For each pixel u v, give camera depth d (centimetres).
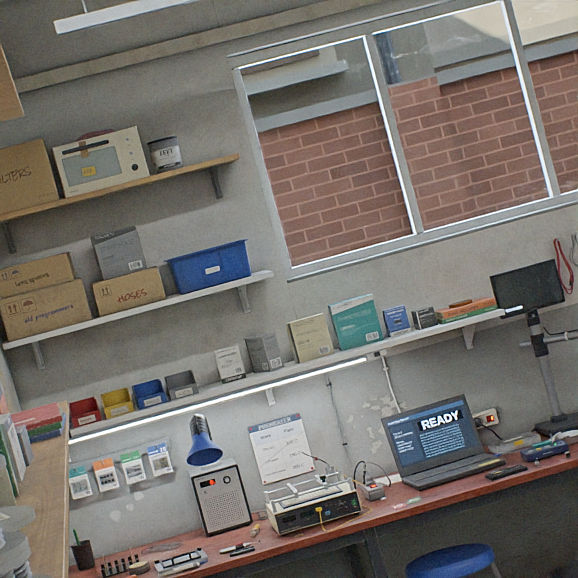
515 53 622.9
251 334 600.2
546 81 951.9
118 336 593.7
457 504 543.8
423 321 591.8
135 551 587.9
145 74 592.7
